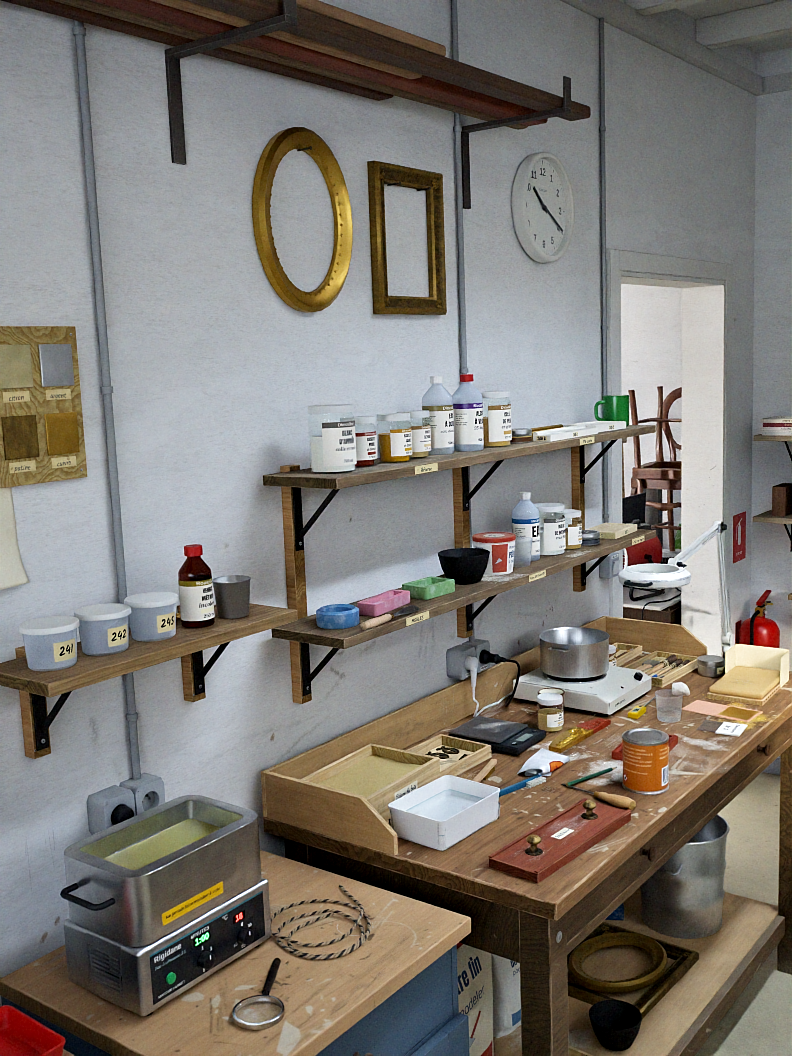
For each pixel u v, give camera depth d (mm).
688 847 3094
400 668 2732
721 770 2533
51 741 1917
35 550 1867
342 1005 1721
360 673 2604
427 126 2684
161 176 2035
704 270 4094
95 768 1997
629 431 3174
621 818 2208
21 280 1814
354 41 2019
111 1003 1751
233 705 2271
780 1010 3094
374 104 2516
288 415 2350
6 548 1822
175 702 2142
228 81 2153
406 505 2710
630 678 3017
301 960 1856
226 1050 1619
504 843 2158
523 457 3148
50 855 1930
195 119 2092
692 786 2404
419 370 2719
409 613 2385
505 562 2763
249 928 1865
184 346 2105
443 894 2117
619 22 3384
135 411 2020
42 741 1862
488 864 2071
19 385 1804
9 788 1855
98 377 1949
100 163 1925
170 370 2081
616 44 3450
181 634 1938
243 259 2215
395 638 2707
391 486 2656
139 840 1875
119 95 1948
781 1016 3066
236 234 2196
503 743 2652
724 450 4375
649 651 3482
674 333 7076
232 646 2258
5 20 1762
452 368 2834
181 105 2052
